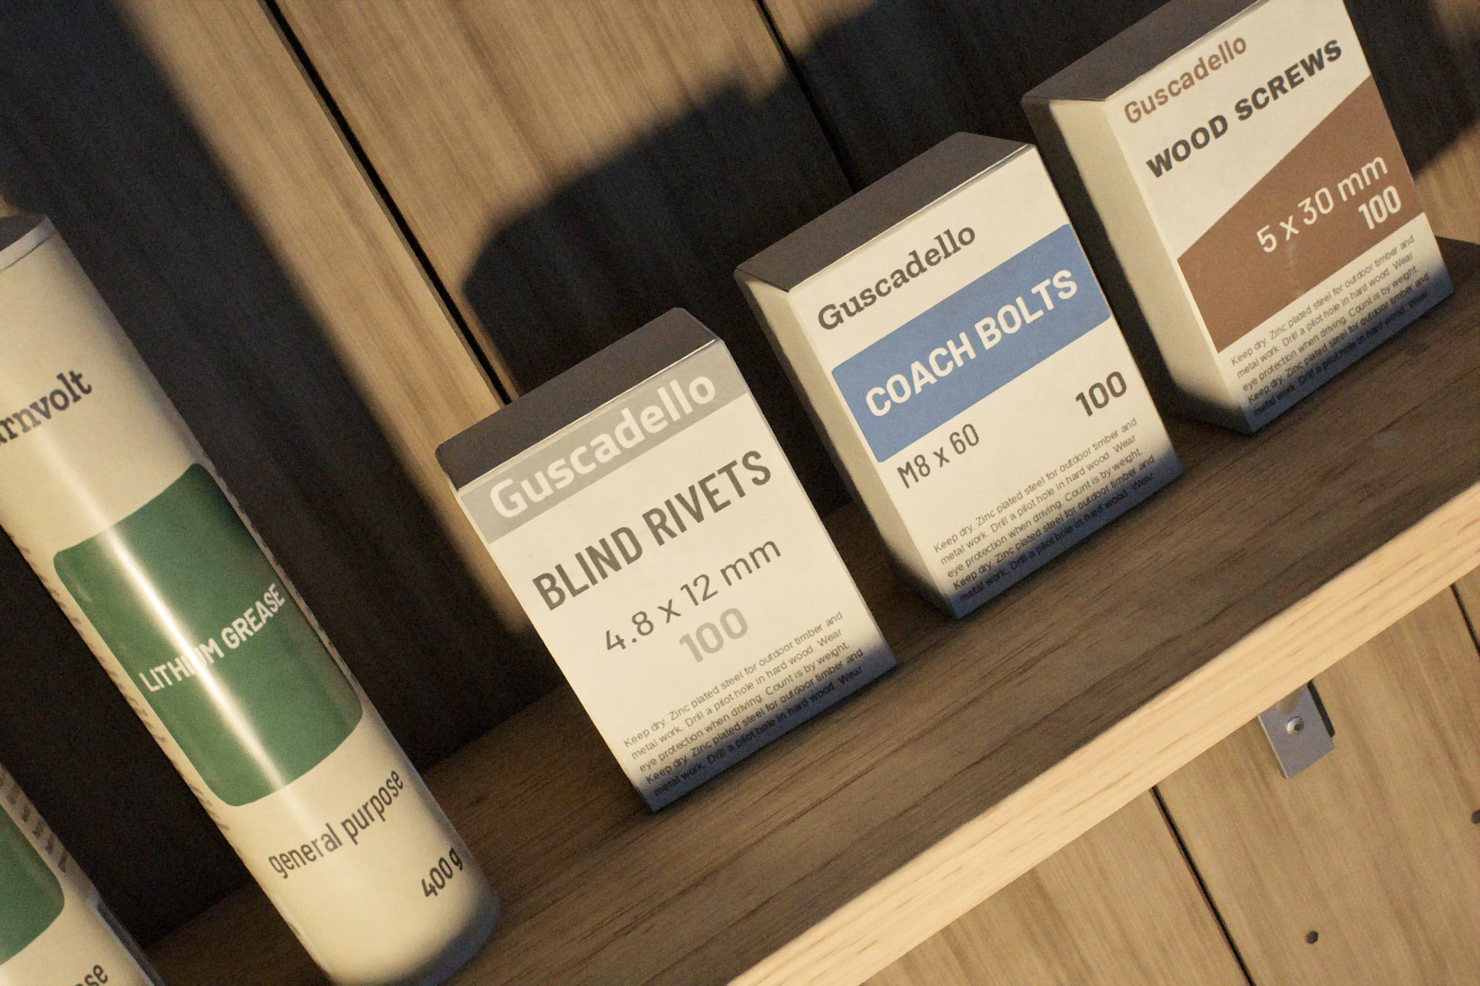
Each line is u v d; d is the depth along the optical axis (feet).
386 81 2.170
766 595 1.975
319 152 2.166
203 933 2.254
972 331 1.981
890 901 1.736
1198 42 1.985
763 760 2.000
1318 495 1.935
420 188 2.207
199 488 1.786
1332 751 2.753
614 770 2.128
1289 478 1.988
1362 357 2.130
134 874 2.285
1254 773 2.722
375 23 2.153
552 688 2.388
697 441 1.915
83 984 1.836
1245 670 1.793
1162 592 1.918
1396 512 1.846
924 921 1.751
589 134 2.250
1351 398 2.066
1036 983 2.693
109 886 2.280
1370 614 1.820
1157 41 2.044
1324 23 2.029
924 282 1.954
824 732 1.991
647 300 2.314
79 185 2.101
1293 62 2.025
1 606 2.173
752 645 1.985
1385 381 2.063
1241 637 1.792
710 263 2.326
